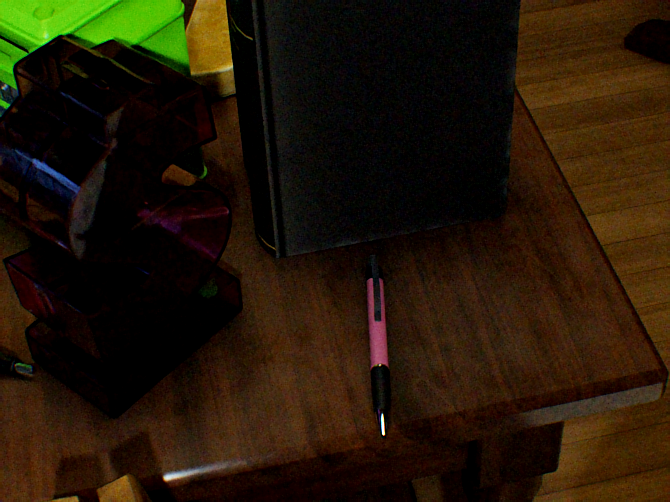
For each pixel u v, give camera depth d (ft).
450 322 2.655
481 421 2.500
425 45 2.507
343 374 2.571
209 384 2.568
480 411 2.500
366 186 2.718
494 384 2.537
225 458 2.441
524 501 3.045
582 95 7.110
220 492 2.470
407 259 2.786
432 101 2.604
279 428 2.485
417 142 2.668
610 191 6.565
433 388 2.537
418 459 2.889
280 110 2.535
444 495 5.334
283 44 2.433
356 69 2.509
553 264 2.757
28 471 2.438
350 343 2.627
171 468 2.430
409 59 2.521
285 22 2.401
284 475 2.478
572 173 6.671
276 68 2.466
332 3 2.395
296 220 2.739
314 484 2.867
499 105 2.649
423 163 2.710
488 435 2.536
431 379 2.553
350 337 2.638
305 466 2.473
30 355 2.641
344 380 2.560
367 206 2.757
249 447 2.456
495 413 2.504
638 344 2.592
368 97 2.561
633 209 6.466
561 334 2.619
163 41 2.628
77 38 2.433
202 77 3.136
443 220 2.835
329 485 2.882
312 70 2.488
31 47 2.411
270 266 2.788
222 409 2.523
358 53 2.485
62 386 2.580
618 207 6.481
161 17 2.591
